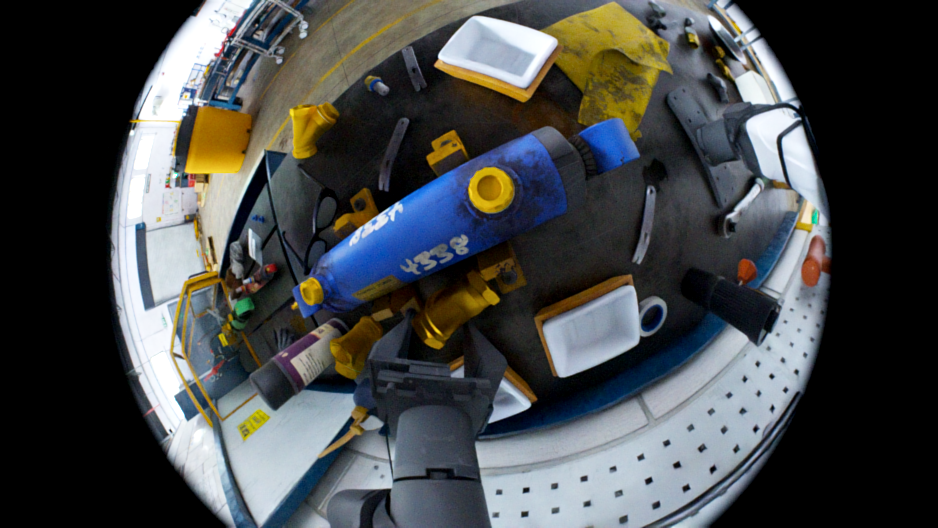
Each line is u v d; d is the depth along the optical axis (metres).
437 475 0.070
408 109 0.227
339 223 0.201
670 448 0.081
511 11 0.164
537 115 0.200
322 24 0.993
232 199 1.766
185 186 2.171
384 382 0.114
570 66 0.174
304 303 0.194
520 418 0.256
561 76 0.182
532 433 0.248
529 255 0.234
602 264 0.218
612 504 0.063
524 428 0.233
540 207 0.134
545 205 0.133
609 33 0.140
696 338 0.172
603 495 0.082
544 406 0.259
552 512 0.096
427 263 0.159
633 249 0.206
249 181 0.381
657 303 0.198
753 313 0.057
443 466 0.072
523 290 0.243
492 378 0.146
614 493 0.082
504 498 0.134
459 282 0.196
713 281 0.133
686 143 0.155
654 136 0.170
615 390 0.211
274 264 0.405
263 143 1.410
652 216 0.187
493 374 0.145
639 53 0.130
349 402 0.400
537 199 0.130
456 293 0.187
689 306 0.195
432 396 0.117
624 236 0.206
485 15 0.173
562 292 0.234
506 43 0.162
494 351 0.158
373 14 0.921
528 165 0.124
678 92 0.130
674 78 0.130
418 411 0.111
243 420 0.299
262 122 1.376
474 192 0.109
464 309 0.184
